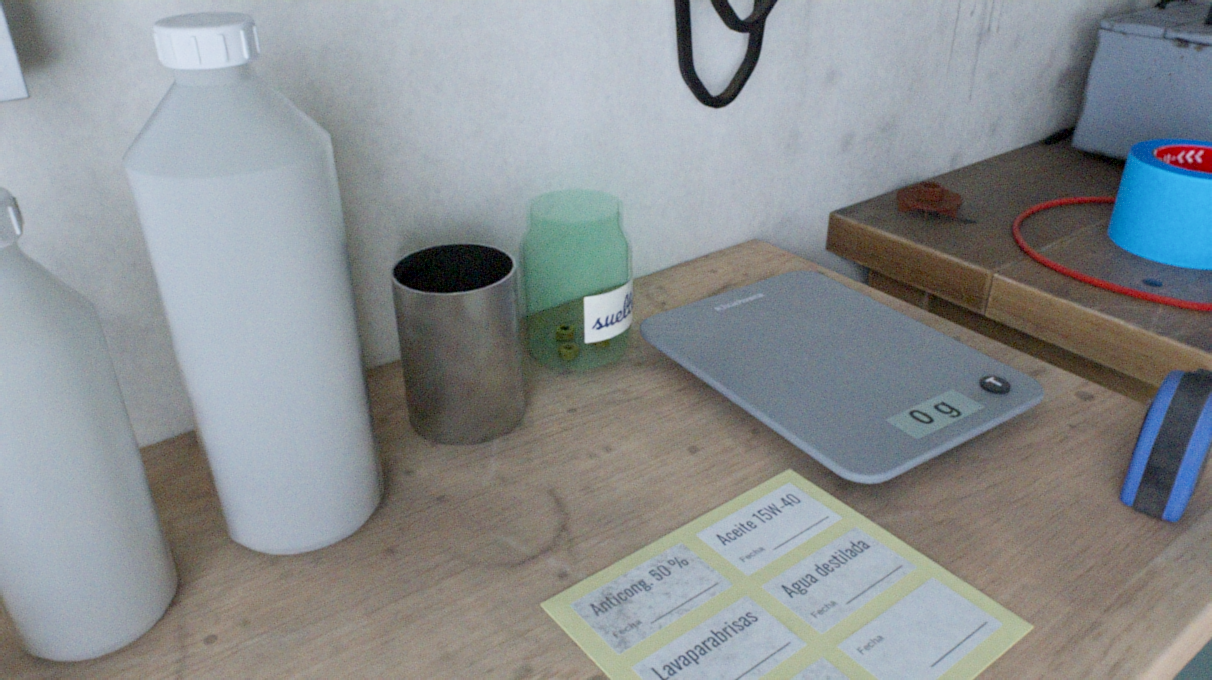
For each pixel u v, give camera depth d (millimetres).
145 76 480
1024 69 999
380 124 570
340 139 558
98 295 507
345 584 451
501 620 430
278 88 524
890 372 588
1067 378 615
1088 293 726
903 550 469
